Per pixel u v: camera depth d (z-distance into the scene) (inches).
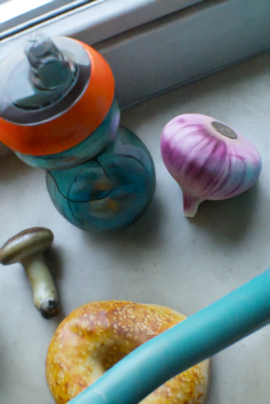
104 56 15.97
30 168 17.73
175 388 12.79
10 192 17.53
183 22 15.79
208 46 16.83
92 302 14.50
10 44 15.57
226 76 17.62
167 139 14.71
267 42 17.40
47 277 15.47
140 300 15.27
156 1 15.25
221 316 10.51
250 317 10.95
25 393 14.86
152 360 9.20
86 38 15.57
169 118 17.42
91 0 15.44
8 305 16.00
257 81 17.31
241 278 14.95
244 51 17.44
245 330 10.86
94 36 15.60
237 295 11.20
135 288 15.44
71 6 15.46
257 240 15.28
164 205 16.27
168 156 14.66
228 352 14.24
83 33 15.40
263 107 16.90
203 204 16.03
